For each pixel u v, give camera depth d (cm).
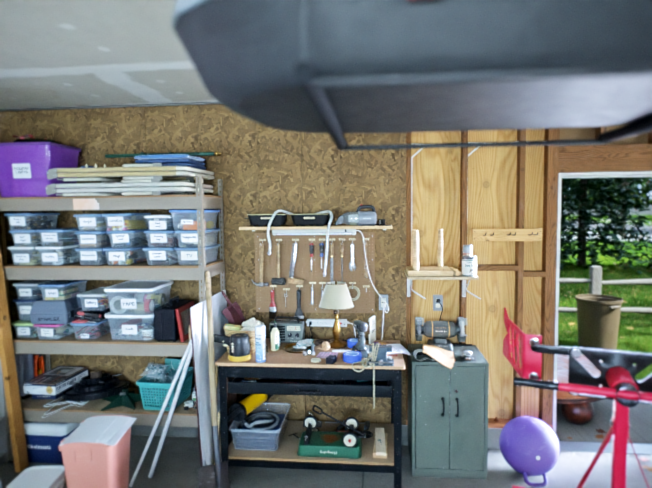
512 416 374.8
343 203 367.4
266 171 371.6
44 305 348.9
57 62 266.3
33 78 297.7
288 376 314.6
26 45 238.5
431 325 347.8
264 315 380.1
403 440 375.8
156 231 336.6
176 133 376.6
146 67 277.4
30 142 339.0
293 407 383.2
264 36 87.4
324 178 367.5
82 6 193.8
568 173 349.4
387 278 368.2
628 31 78.6
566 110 118.9
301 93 98.0
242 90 98.3
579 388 194.7
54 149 346.6
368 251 365.8
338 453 319.6
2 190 347.6
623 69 72.5
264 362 315.6
